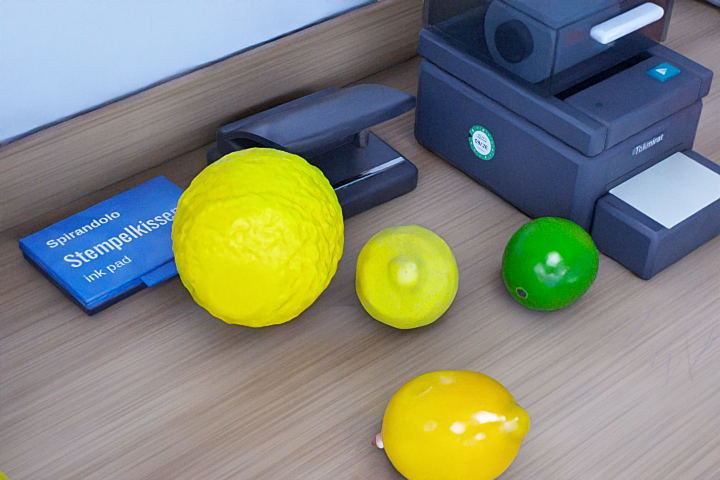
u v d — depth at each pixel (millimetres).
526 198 874
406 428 662
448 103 897
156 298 805
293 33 979
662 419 745
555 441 727
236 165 748
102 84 879
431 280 740
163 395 741
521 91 837
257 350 773
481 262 848
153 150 903
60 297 802
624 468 714
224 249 722
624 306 820
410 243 746
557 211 855
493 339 791
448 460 651
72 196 874
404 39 1027
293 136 823
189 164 918
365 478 700
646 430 737
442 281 746
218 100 921
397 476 702
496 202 900
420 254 742
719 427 742
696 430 739
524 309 814
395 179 888
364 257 755
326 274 750
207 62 935
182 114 904
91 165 871
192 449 710
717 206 850
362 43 995
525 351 784
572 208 843
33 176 842
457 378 665
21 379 745
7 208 841
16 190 839
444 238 866
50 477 690
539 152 846
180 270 750
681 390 764
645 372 774
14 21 806
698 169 872
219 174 745
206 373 756
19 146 823
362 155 908
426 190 907
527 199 873
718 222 864
